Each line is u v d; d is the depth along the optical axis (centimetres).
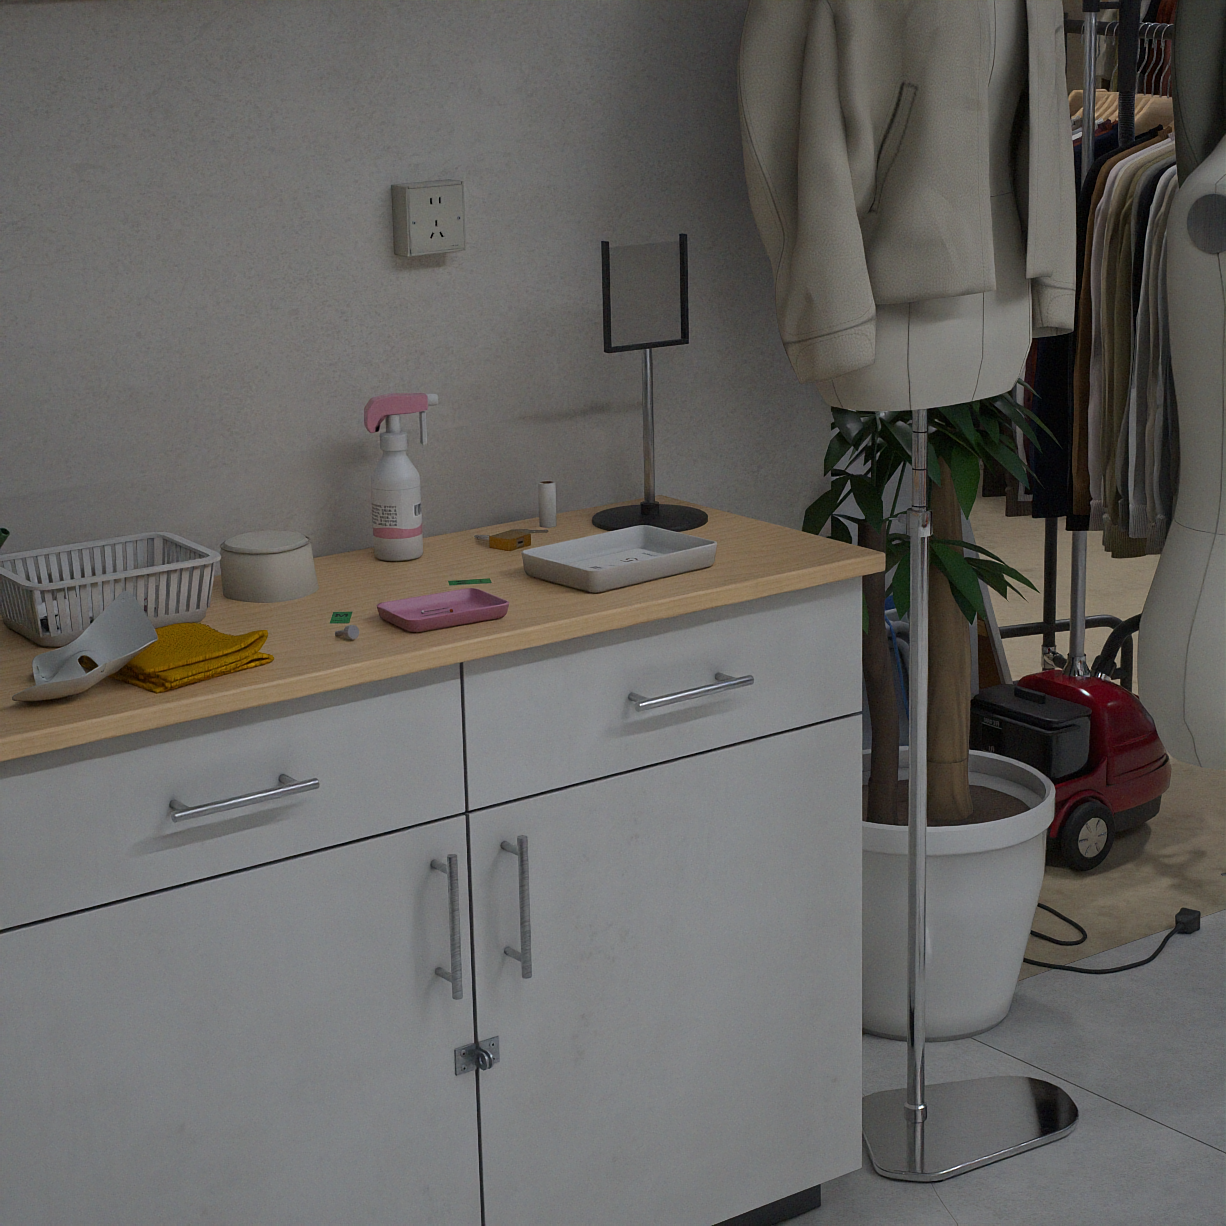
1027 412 397.0
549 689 301.5
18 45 295.7
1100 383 454.9
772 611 319.4
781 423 372.8
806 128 323.6
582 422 352.1
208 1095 284.6
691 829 318.3
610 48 343.3
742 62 325.6
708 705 316.2
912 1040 372.4
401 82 325.8
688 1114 326.9
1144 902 456.5
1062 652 608.5
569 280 346.4
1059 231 351.4
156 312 312.0
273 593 307.6
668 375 359.2
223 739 277.2
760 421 370.4
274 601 307.7
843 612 326.3
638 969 317.5
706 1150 329.9
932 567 398.8
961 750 405.2
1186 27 350.7
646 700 305.1
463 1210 308.6
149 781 272.9
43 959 269.6
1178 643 288.7
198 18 308.1
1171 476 433.6
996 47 330.5
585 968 312.6
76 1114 275.3
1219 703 286.9
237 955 283.4
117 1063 277.1
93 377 308.8
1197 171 281.1
